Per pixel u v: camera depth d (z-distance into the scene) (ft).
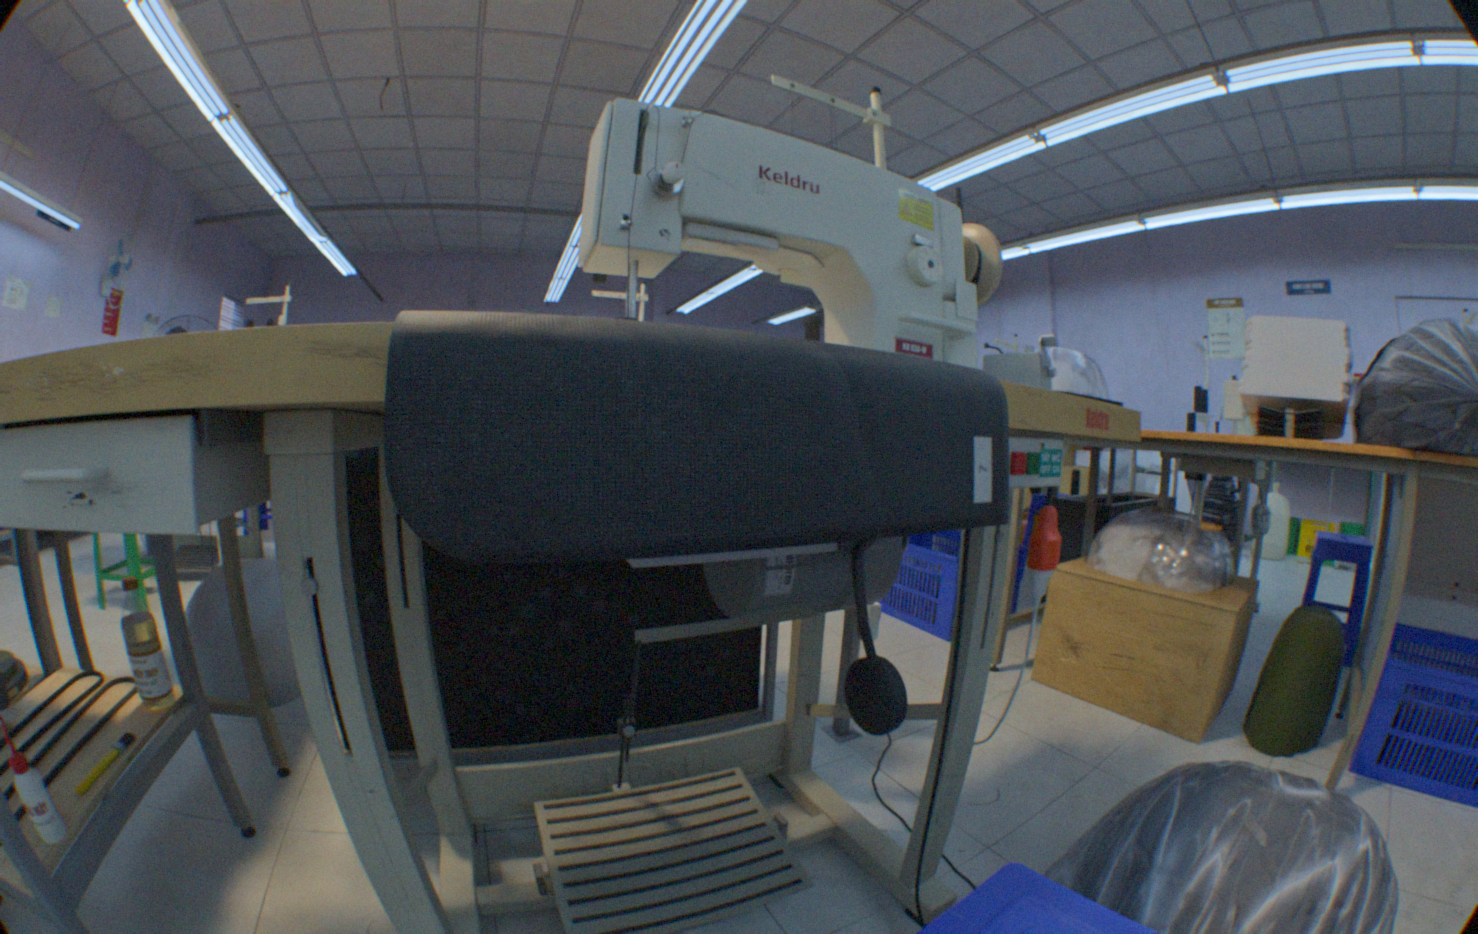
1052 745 3.274
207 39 4.123
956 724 1.851
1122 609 3.621
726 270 26.947
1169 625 3.190
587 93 10.663
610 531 0.837
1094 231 10.890
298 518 0.892
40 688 0.778
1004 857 2.201
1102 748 3.083
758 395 0.949
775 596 2.111
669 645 3.172
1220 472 4.042
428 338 0.716
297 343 0.654
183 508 0.600
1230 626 2.685
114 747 0.861
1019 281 18.113
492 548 0.768
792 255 1.826
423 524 0.722
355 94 8.485
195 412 0.745
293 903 1.339
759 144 1.543
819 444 1.009
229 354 0.594
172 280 9.743
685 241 1.564
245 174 10.093
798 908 2.019
